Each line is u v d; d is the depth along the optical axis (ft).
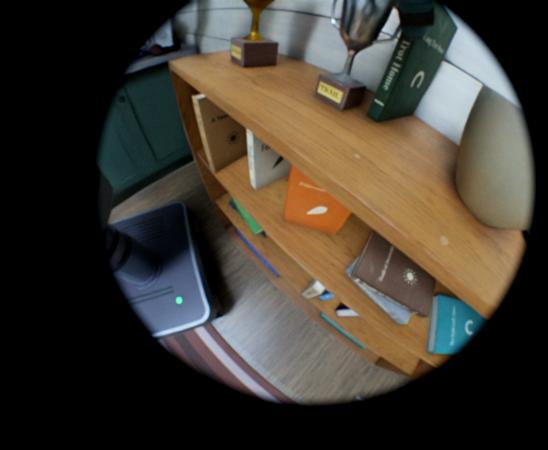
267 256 2.171
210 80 0.799
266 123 0.614
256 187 1.562
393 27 0.882
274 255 2.201
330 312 1.868
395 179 0.566
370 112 0.816
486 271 0.392
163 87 2.506
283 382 1.923
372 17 0.499
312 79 1.054
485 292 0.344
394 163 0.625
